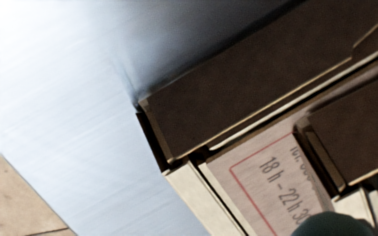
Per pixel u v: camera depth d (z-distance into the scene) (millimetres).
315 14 346
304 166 357
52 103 349
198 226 430
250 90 339
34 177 373
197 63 359
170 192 407
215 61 354
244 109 335
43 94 344
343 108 330
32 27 322
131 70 350
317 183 335
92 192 390
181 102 349
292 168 356
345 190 320
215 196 359
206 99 345
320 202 365
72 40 331
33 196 1739
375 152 315
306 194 370
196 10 340
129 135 374
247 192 357
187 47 351
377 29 336
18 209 1750
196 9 340
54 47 331
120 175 389
